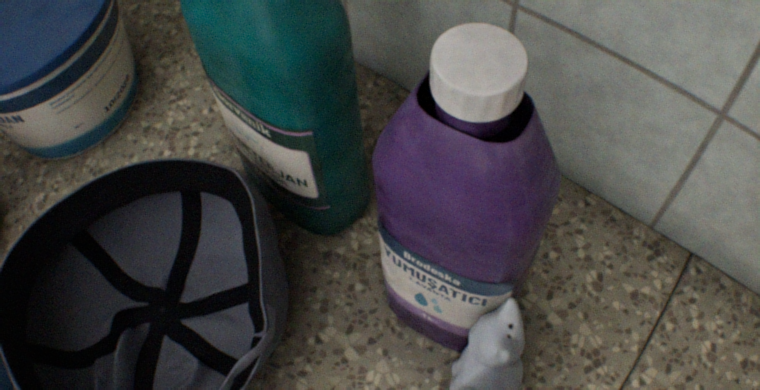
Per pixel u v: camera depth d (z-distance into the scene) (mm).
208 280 475
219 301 465
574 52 400
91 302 465
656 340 442
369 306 464
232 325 455
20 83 425
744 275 448
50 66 431
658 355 436
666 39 343
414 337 451
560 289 465
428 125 258
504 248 289
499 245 287
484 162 255
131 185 425
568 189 506
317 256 484
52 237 411
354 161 432
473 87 228
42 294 436
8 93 428
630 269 470
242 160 482
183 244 486
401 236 330
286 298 401
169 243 486
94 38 458
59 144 512
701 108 363
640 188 459
